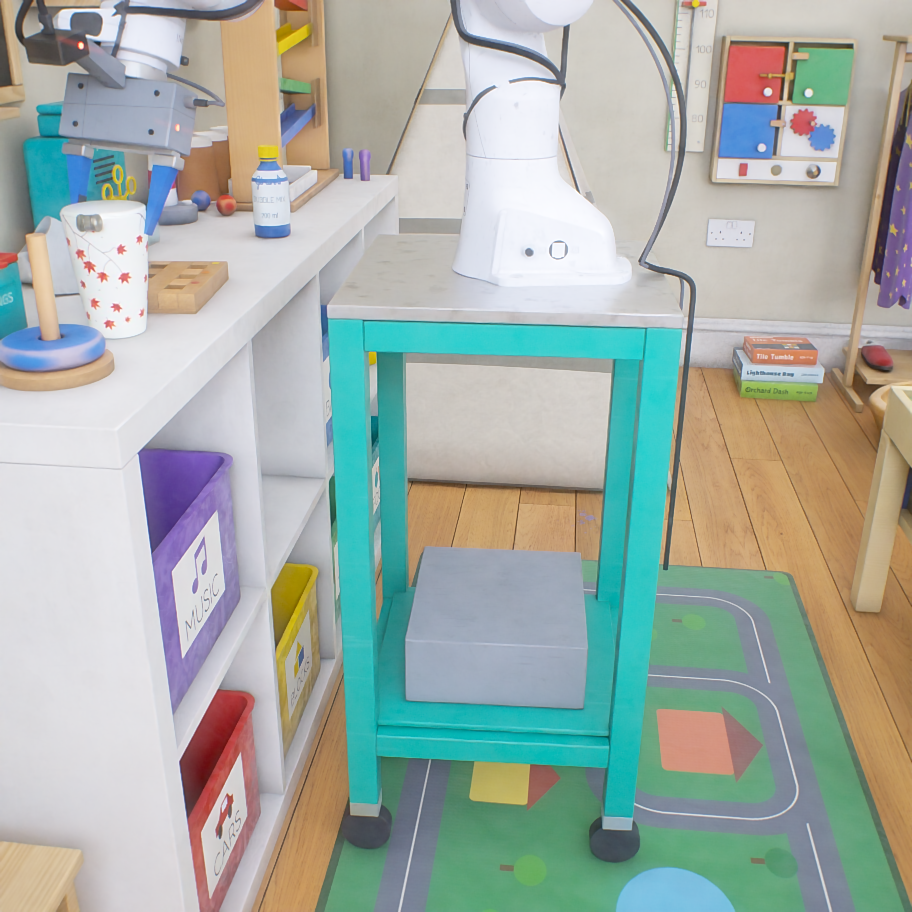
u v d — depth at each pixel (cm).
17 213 146.8
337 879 140.8
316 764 163.4
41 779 104.8
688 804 154.8
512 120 117.3
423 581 151.8
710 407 311.8
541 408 255.5
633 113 318.1
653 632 197.8
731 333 341.2
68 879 95.5
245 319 121.3
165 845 106.6
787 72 300.7
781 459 276.5
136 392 95.7
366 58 320.1
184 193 186.5
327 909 136.0
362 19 315.5
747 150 309.6
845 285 332.2
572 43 311.9
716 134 310.4
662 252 334.4
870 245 303.0
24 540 93.1
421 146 255.2
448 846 146.7
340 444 119.8
